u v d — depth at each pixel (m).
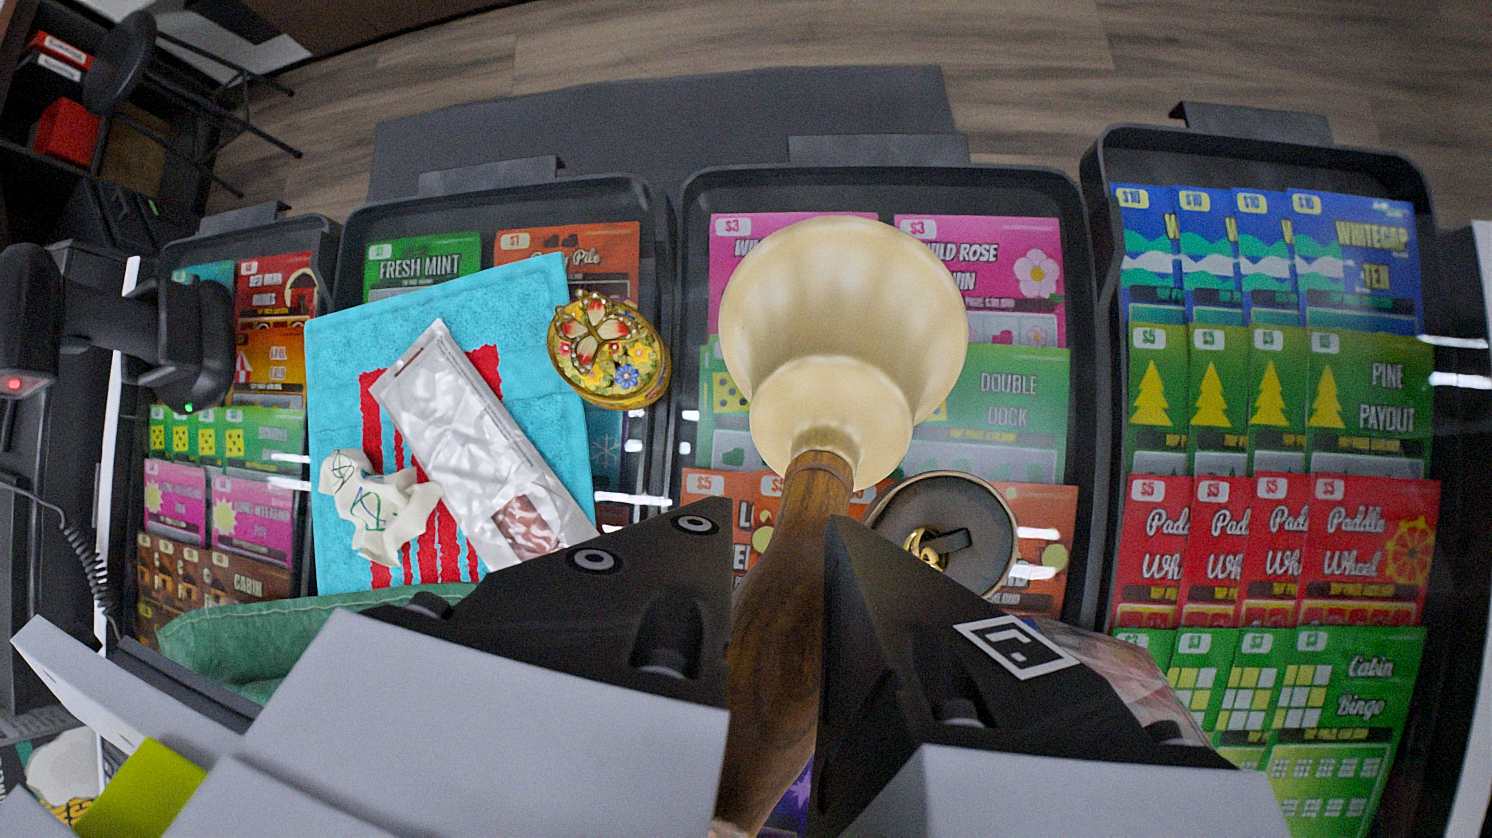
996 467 0.264
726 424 0.342
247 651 0.449
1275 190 0.178
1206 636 0.181
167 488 0.577
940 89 1.006
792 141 0.320
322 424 0.430
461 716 0.053
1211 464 0.194
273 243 0.558
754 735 0.081
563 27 1.480
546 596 0.074
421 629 0.065
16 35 1.353
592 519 0.331
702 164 1.273
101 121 1.692
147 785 0.056
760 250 0.174
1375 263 0.133
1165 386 0.211
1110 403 0.226
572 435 0.341
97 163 1.680
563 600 0.073
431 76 1.676
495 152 1.538
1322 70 0.514
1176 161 0.215
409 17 1.585
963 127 0.991
